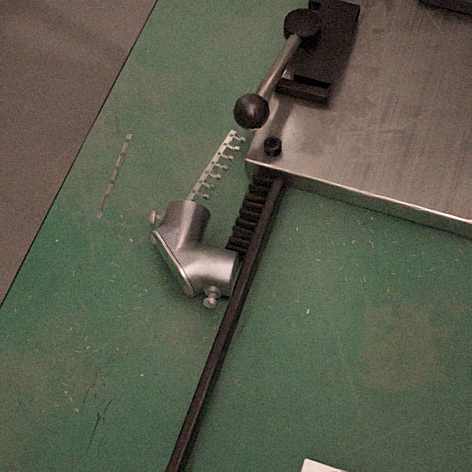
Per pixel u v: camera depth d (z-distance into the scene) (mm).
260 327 405
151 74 481
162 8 505
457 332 400
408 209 418
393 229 428
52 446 380
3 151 1438
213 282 397
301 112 445
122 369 397
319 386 390
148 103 471
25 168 1420
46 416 387
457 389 387
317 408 385
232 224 432
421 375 391
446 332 400
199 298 413
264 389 390
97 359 400
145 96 473
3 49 1547
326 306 409
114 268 422
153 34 495
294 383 391
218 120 464
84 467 375
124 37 1551
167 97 472
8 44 1553
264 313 408
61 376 396
